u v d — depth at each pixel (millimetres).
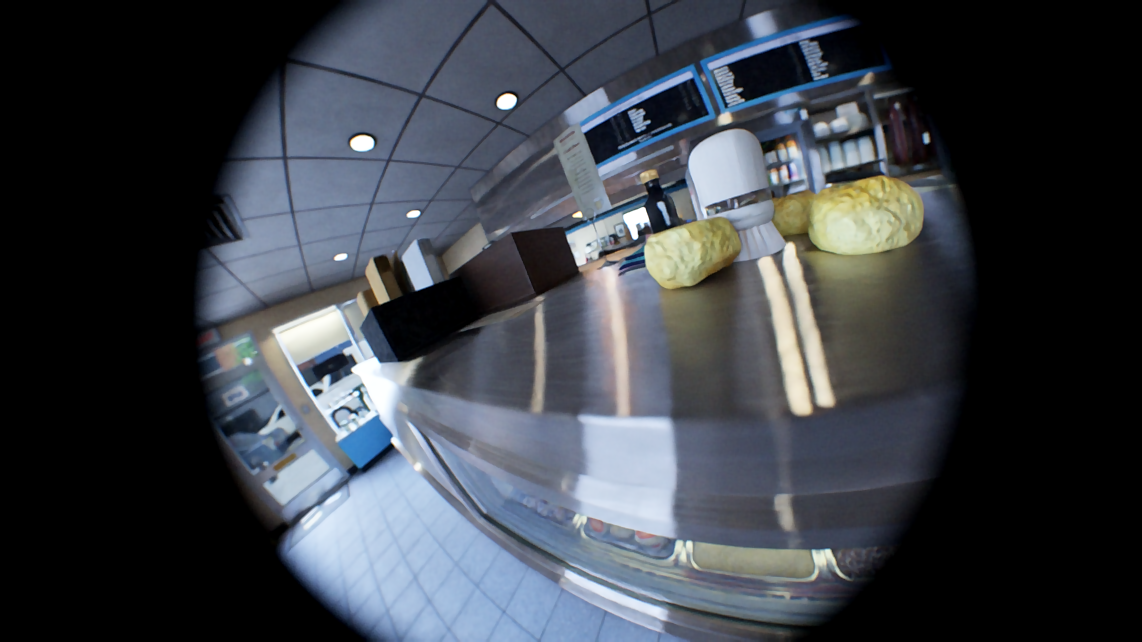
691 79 993
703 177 166
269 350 1413
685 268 138
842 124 754
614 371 92
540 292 510
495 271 521
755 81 844
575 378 98
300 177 676
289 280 1390
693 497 93
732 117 996
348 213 1239
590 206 509
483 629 522
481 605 634
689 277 143
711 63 897
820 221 104
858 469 51
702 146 153
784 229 188
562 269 615
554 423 79
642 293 192
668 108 1135
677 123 1157
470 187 2011
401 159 1100
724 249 131
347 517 1220
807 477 64
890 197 65
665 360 85
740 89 905
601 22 684
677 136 1185
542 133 1528
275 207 688
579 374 100
